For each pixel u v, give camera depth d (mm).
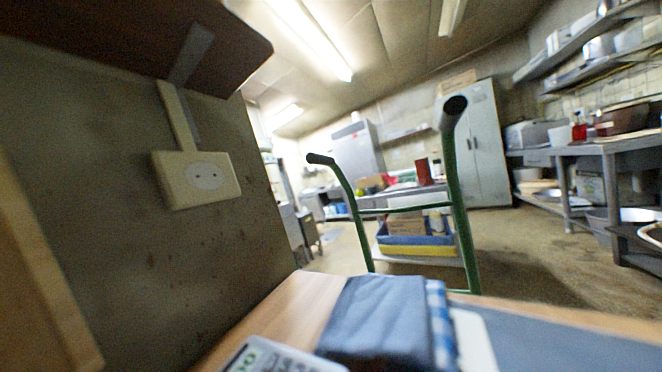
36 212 144
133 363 171
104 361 158
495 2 1463
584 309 743
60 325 137
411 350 129
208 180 234
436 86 2409
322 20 1240
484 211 2041
